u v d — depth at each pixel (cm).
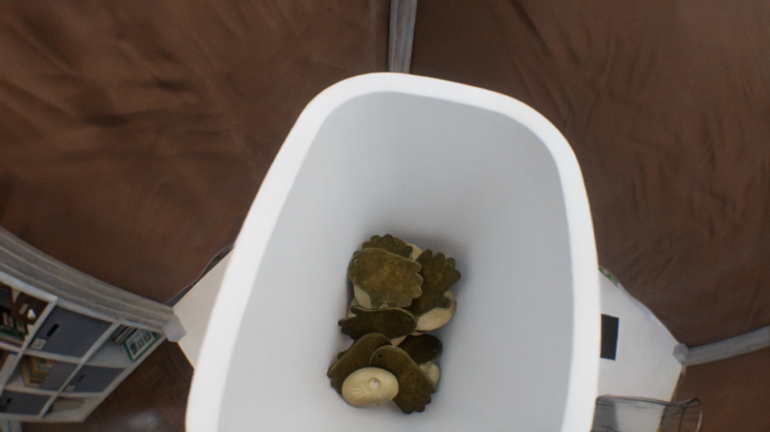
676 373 32.3
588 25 23.3
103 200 21.4
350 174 26.0
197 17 19.7
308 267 20.9
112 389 88.9
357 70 43.4
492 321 22.3
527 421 12.4
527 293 18.1
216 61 24.7
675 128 21.8
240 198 41.2
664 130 23.2
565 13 24.4
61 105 13.3
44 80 10.6
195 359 35.9
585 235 14.2
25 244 13.0
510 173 22.7
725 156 16.7
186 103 24.5
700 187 21.7
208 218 37.6
